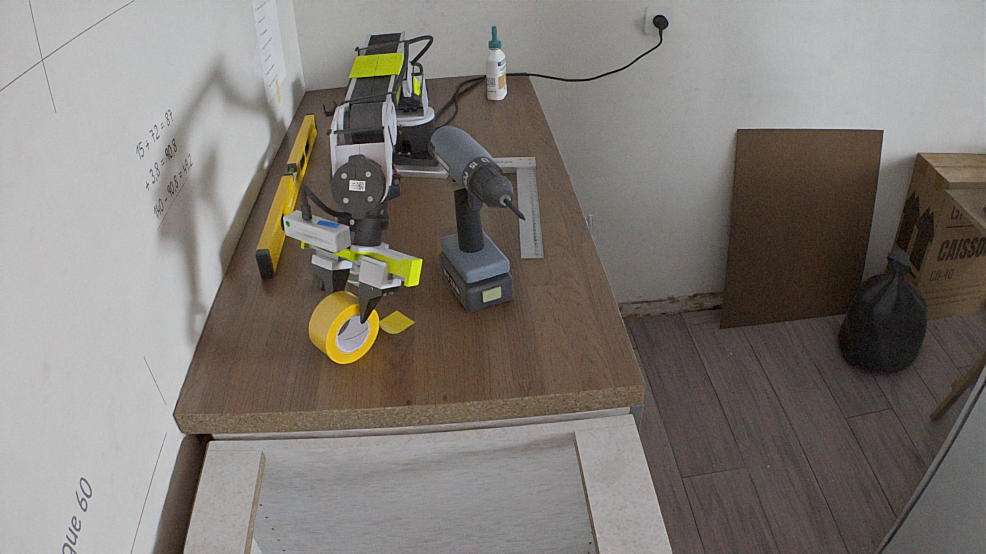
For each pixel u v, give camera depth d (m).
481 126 1.519
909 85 1.878
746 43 1.801
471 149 0.875
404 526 0.933
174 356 0.855
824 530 1.555
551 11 1.734
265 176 1.385
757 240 2.129
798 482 1.702
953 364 1.995
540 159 1.366
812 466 1.741
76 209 0.617
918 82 1.871
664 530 0.696
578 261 1.065
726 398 2.002
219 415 0.824
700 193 2.090
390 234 1.159
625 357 0.880
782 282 2.206
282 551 0.967
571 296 0.993
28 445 0.487
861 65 1.840
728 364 2.126
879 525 1.530
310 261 1.104
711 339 2.233
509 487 0.889
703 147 1.995
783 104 1.917
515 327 0.943
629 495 0.741
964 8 1.704
